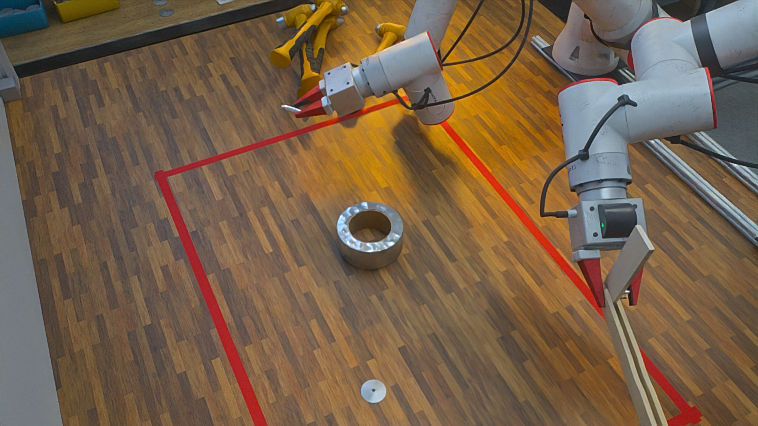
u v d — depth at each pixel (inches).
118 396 39.37
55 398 38.75
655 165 52.46
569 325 42.65
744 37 33.41
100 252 46.62
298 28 58.95
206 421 38.34
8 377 31.46
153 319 42.94
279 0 70.77
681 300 43.93
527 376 40.25
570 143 34.71
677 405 38.99
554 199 50.01
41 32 66.13
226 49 62.96
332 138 54.57
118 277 45.18
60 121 55.99
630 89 33.69
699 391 39.59
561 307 43.56
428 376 40.25
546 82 59.57
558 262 46.03
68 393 39.50
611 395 39.42
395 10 67.50
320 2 62.69
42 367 38.36
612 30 49.86
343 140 54.41
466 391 39.59
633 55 37.13
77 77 60.05
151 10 68.82
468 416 38.54
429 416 38.54
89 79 59.85
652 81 33.50
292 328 42.49
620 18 48.53
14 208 46.40
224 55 62.31
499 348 41.53
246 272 45.46
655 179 51.43
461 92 58.61
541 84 59.38
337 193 50.43
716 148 52.60
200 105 57.41
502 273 45.41
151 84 59.37
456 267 45.75
